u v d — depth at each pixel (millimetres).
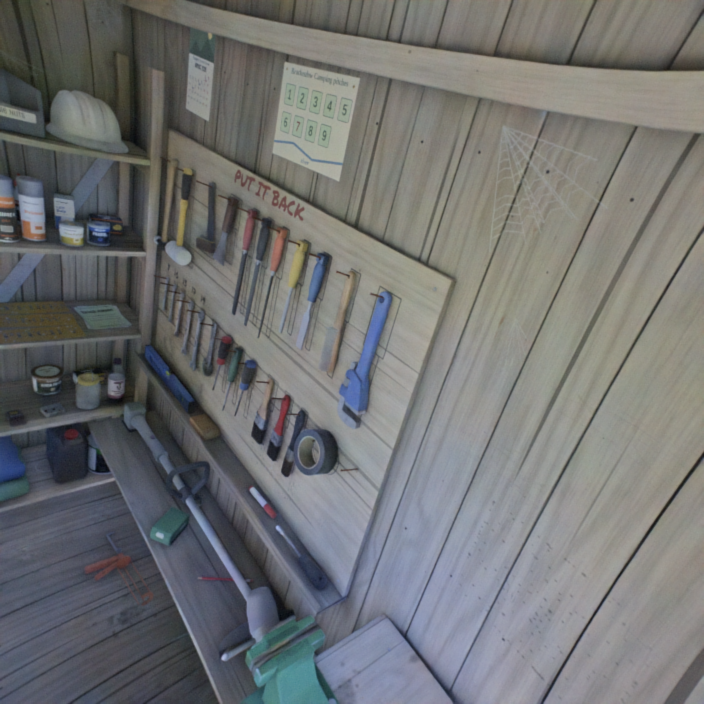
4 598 1985
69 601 2005
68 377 2384
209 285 1720
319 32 1138
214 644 1466
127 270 2335
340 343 1224
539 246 835
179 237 1768
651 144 703
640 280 728
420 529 1122
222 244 1553
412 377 1055
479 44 878
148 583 2125
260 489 1612
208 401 1840
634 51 714
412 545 1148
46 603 1987
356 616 1340
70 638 1901
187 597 1567
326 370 1240
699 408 696
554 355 836
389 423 1126
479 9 873
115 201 2165
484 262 914
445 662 1113
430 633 1137
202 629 1494
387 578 1228
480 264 921
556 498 866
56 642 1885
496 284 902
